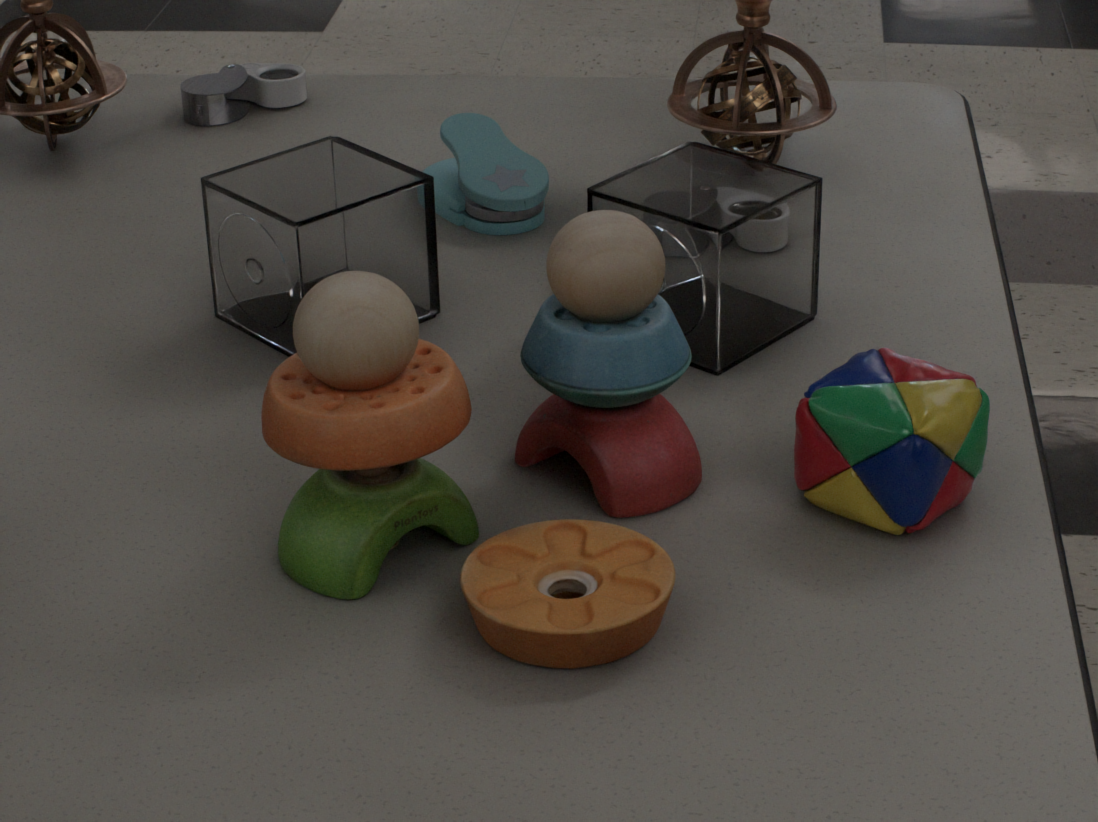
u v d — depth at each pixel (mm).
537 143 1270
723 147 1209
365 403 828
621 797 748
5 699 802
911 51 3539
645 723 785
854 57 3516
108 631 840
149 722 789
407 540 895
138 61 3561
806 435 889
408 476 863
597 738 778
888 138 1270
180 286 1110
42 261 1140
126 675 815
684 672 812
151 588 866
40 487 937
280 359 1037
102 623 845
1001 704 790
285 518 876
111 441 971
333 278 830
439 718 789
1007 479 930
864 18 3687
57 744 778
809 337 1048
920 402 871
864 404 873
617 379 881
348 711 794
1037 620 837
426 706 796
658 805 744
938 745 770
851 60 3503
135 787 756
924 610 844
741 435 966
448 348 1044
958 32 3621
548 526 863
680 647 826
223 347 1049
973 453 894
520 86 1353
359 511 853
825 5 3749
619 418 906
